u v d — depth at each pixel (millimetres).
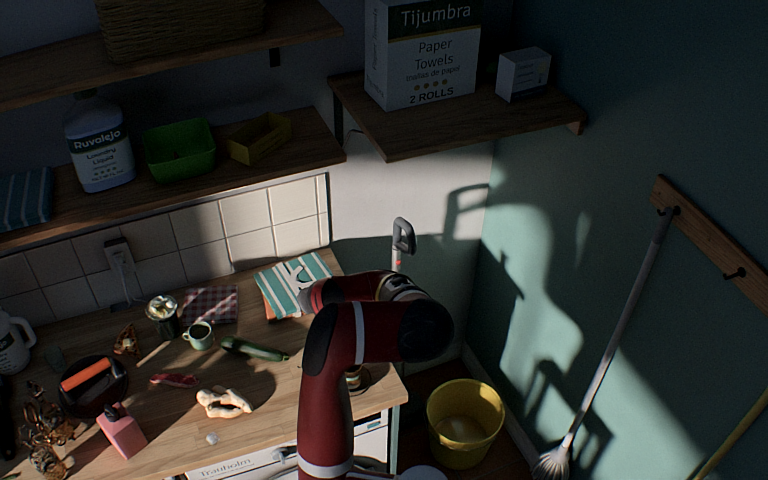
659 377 1571
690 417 1478
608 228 1639
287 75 1619
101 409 1547
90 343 1720
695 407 1452
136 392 1606
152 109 1511
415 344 979
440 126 1490
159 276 1849
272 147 1532
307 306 1474
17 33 1224
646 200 1466
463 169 2117
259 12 1237
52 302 1727
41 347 1692
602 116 1539
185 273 1887
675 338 1479
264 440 1525
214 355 1720
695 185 1297
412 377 2765
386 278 1308
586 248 1759
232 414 1557
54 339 1720
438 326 989
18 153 1407
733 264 1220
